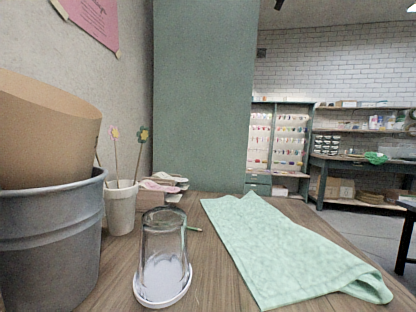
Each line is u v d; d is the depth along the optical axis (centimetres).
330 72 280.2
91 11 39.8
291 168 305.8
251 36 58.8
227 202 49.6
